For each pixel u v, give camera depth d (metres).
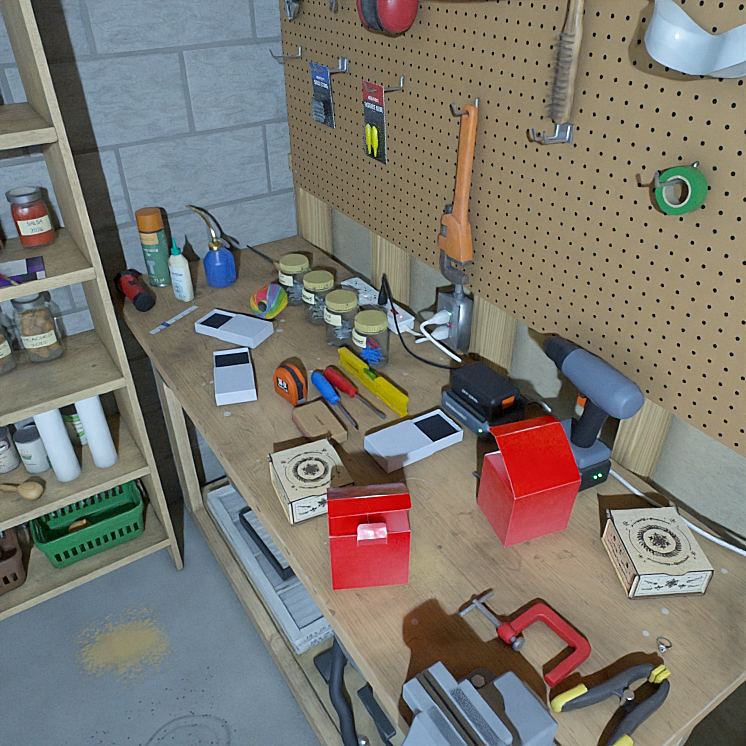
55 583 1.845
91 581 2.030
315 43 1.532
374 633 0.904
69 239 1.586
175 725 1.669
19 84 1.456
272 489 1.131
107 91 1.559
